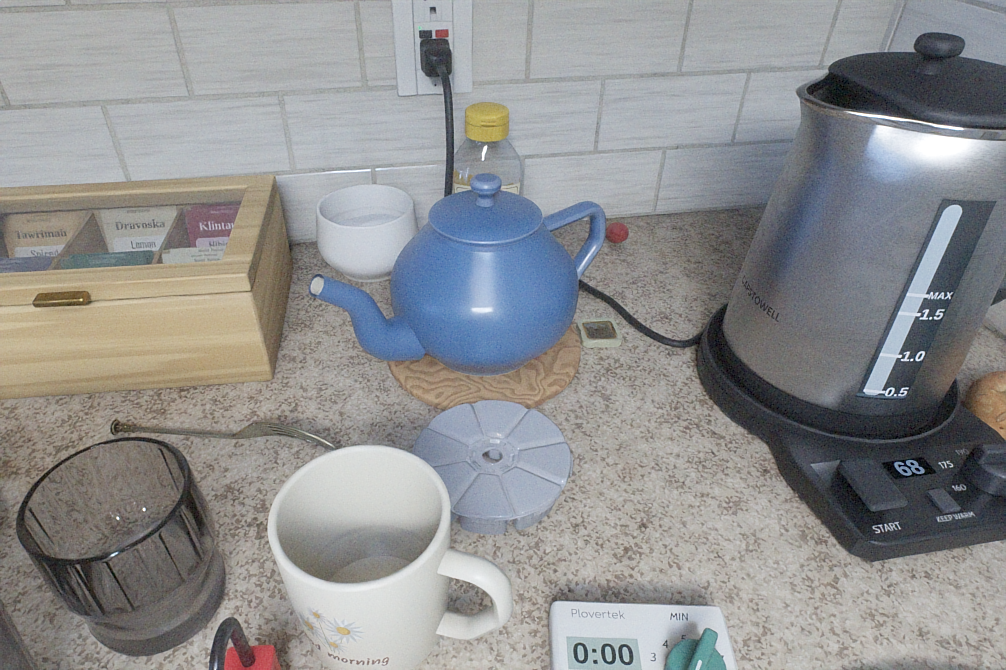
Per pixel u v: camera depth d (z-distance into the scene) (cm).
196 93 58.6
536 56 61.5
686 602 37.4
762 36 63.8
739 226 72.6
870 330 40.1
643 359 54.5
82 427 48.2
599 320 57.7
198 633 35.9
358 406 50.1
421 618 31.2
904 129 34.6
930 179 34.9
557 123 65.9
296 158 63.7
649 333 56.4
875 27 65.1
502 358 46.9
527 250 45.8
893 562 39.4
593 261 66.7
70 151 59.9
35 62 55.0
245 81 58.7
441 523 30.2
